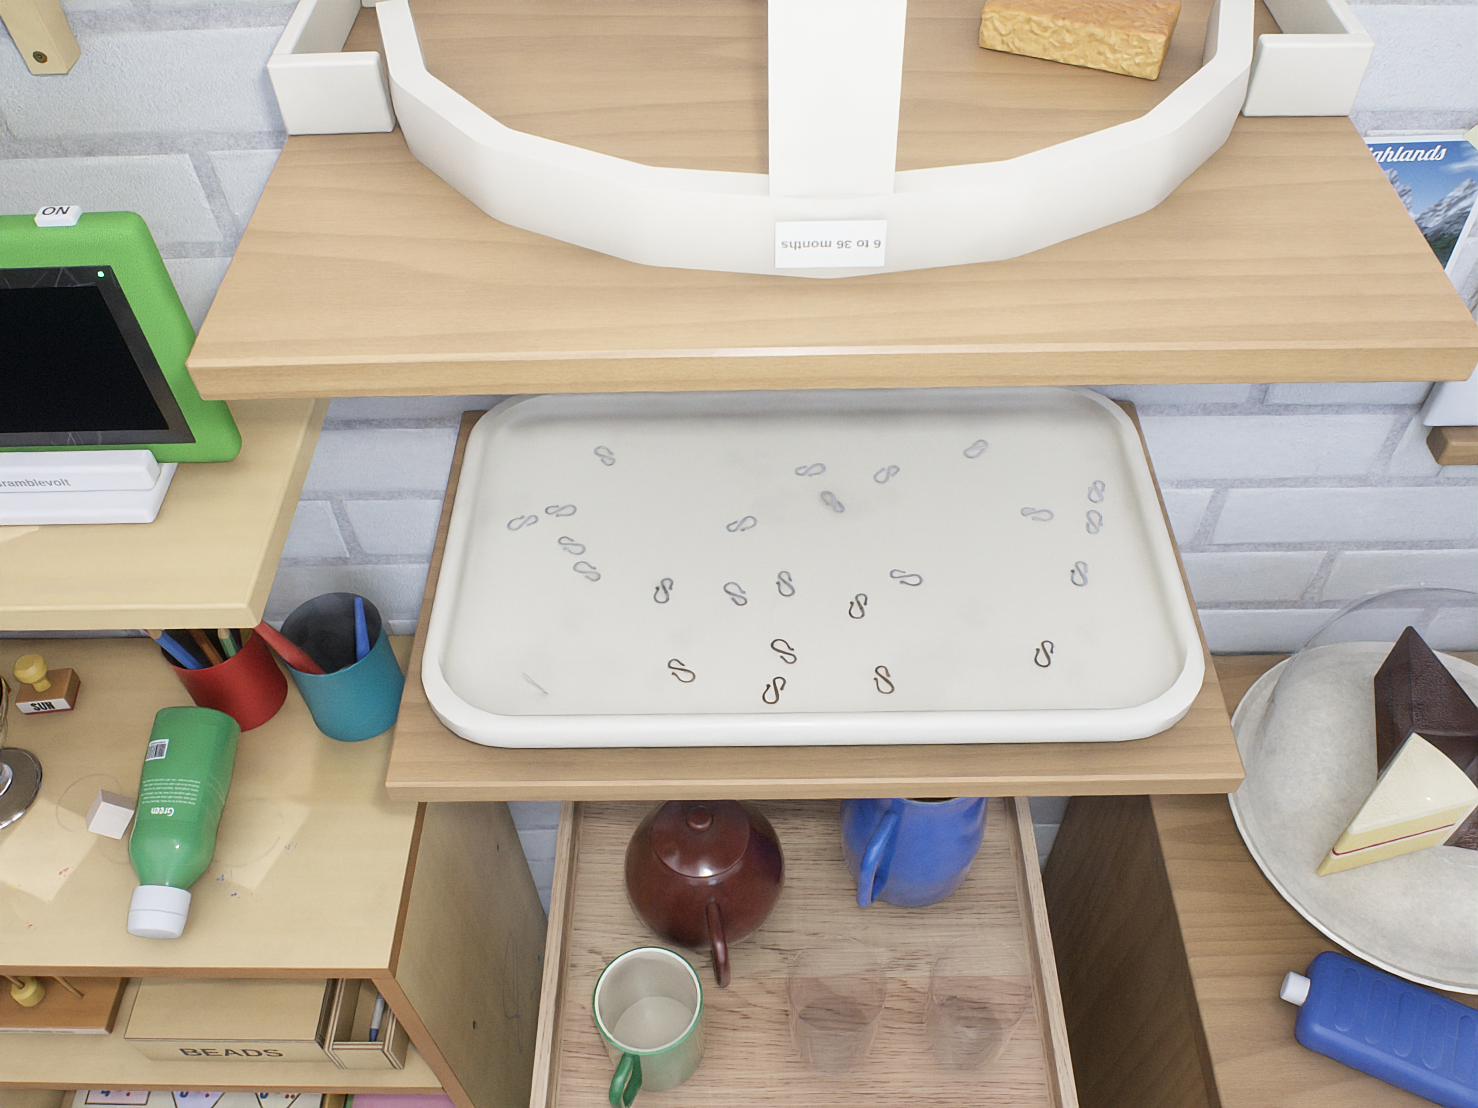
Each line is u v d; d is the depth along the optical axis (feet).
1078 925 4.052
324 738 3.264
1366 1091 2.734
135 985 3.738
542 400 2.667
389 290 1.521
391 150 1.733
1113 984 3.645
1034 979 3.286
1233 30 1.678
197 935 2.910
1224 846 3.137
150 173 2.363
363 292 1.520
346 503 3.083
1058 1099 3.054
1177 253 1.532
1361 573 3.272
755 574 2.383
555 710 2.191
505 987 4.129
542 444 2.632
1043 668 2.223
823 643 2.272
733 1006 3.265
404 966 2.973
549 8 2.004
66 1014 3.629
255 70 2.204
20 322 2.069
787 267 1.492
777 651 2.260
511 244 1.577
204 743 2.993
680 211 1.468
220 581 2.210
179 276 2.544
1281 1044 2.808
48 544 2.279
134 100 2.246
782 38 1.305
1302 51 1.659
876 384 1.466
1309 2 1.795
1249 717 3.065
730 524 2.466
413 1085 3.529
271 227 1.618
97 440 2.284
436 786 2.194
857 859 3.349
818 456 2.588
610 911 3.449
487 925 3.877
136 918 2.812
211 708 3.044
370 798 3.143
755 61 1.871
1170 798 3.231
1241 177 1.639
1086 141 1.500
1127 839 3.496
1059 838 4.306
